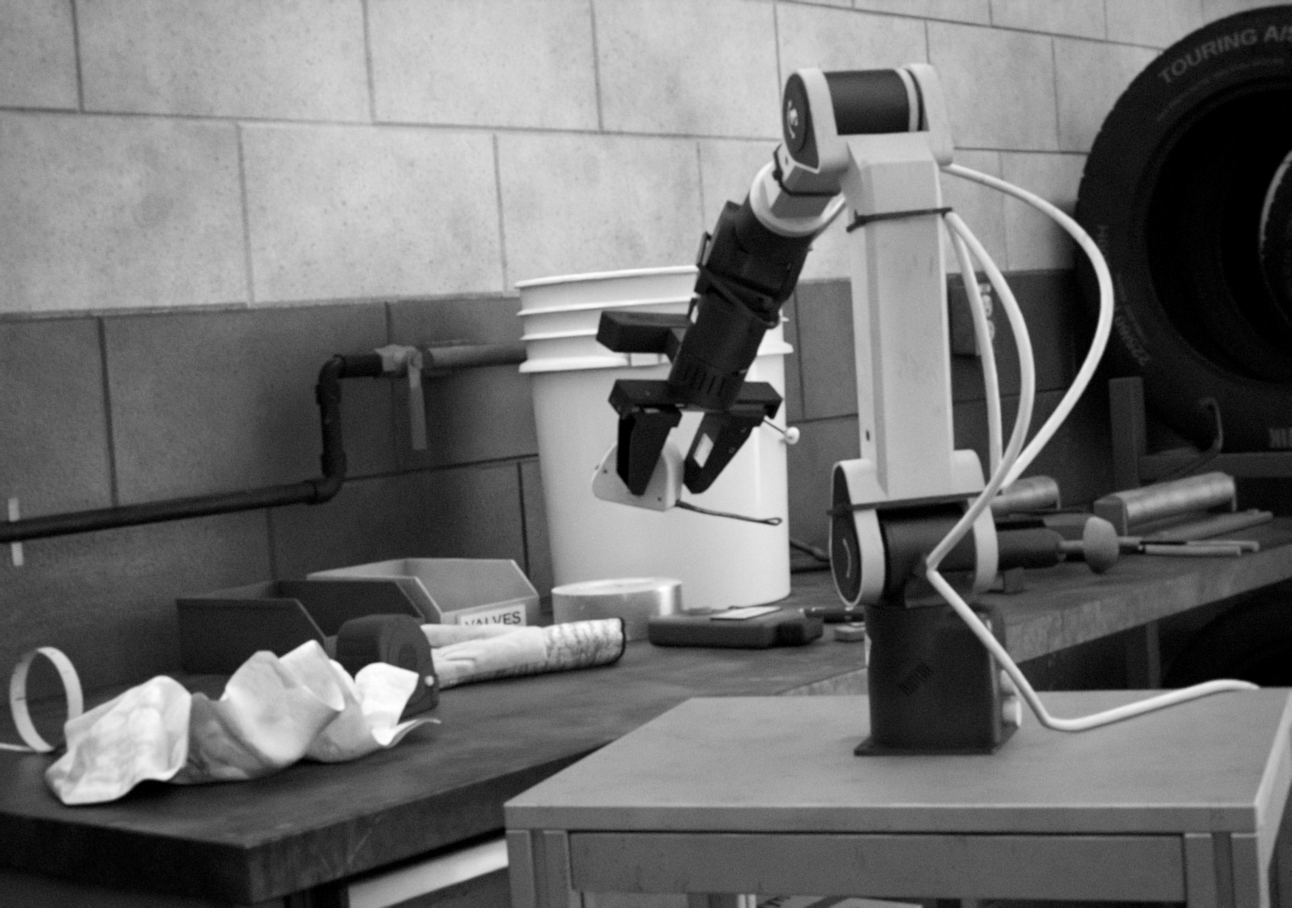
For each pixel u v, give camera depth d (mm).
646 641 2160
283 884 1386
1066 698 1533
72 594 2165
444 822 1497
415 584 2202
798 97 1411
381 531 2489
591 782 1361
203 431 2297
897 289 1374
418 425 2409
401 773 1562
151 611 2238
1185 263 3722
